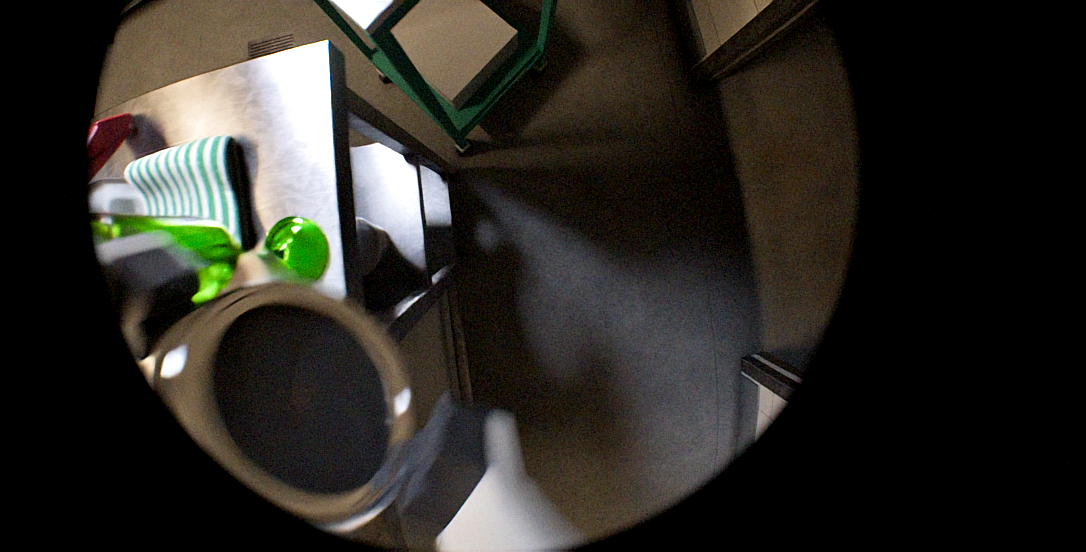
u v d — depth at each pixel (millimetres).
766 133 1130
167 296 52
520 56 1041
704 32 1063
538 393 1118
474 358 1157
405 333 496
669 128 1175
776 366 913
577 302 1141
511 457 53
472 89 1005
